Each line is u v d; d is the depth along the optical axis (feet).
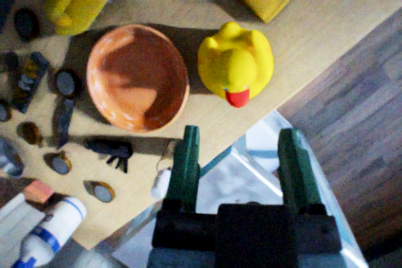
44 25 1.097
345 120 3.847
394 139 3.788
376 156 3.997
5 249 4.621
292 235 0.276
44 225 1.324
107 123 1.281
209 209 1.536
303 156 0.496
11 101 1.292
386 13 0.802
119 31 0.967
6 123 1.451
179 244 0.345
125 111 1.196
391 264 4.343
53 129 1.380
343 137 3.983
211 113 1.143
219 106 1.120
